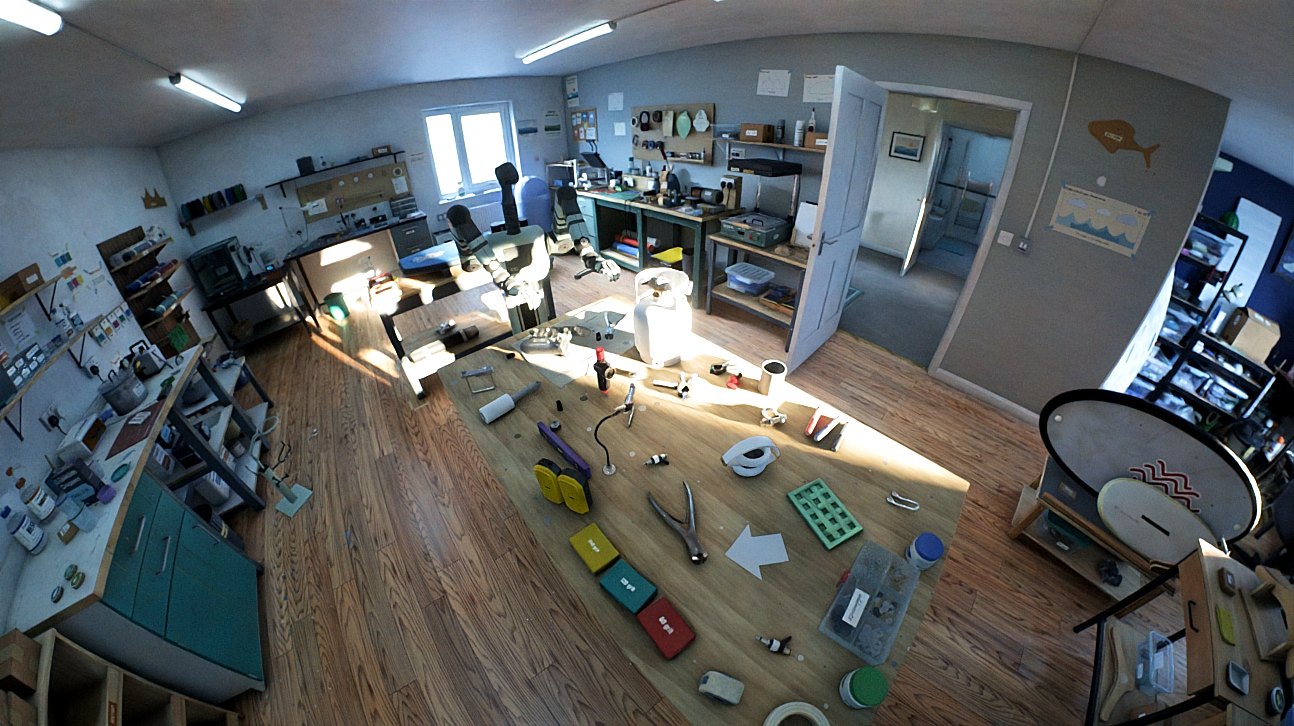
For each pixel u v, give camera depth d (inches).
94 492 18.89
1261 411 39.97
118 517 19.39
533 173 188.83
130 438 29.02
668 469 35.83
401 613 46.50
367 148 126.53
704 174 135.14
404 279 86.83
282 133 99.04
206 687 22.10
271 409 85.20
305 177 113.00
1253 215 36.65
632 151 157.12
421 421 85.44
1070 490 45.76
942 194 233.49
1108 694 21.22
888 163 173.17
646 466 36.17
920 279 163.77
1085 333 61.38
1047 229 61.74
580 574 26.61
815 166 102.10
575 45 104.84
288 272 122.02
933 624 43.75
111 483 20.81
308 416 84.11
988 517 58.21
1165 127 33.24
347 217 131.00
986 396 86.76
